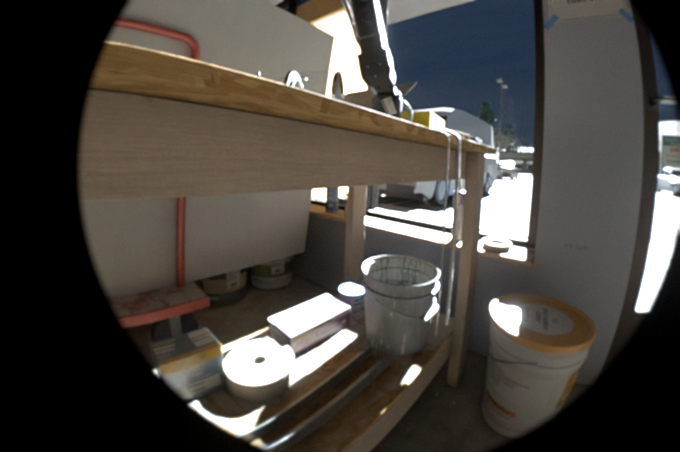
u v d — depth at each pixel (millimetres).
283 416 483
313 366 674
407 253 1257
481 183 882
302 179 339
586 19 823
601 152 811
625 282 749
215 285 1253
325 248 1600
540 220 924
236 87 200
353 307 944
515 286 968
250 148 281
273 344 679
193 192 236
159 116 209
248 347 653
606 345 760
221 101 230
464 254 854
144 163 202
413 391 656
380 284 731
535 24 1044
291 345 695
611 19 771
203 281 1248
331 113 283
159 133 210
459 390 840
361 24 497
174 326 862
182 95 206
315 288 1577
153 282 898
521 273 957
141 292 862
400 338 732
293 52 1207
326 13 1889
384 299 732
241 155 273
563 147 882
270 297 1424
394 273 947
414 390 661
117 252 782
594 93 821
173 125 219
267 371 576
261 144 291
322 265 1616
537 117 1050
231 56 991
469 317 888
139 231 841
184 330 897
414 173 580
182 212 929
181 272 955
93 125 166
